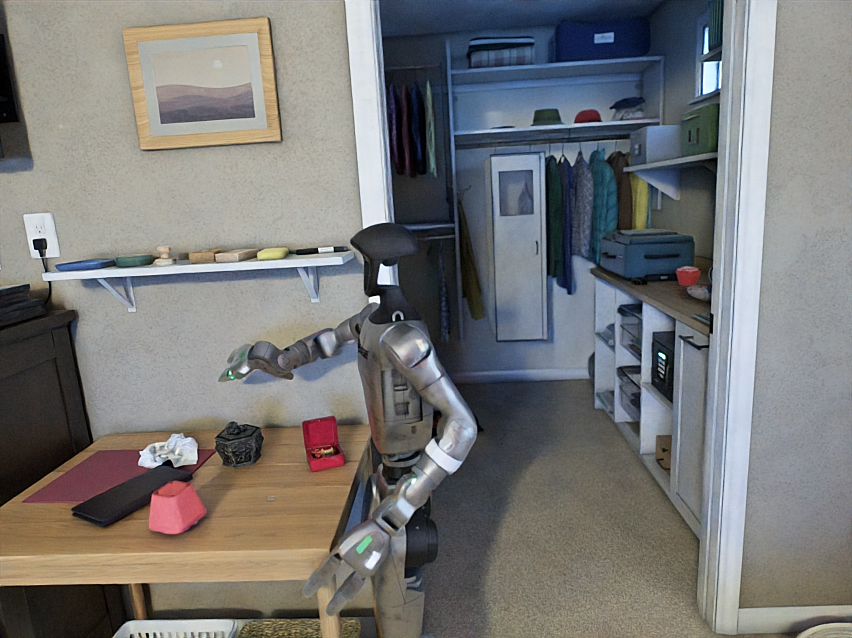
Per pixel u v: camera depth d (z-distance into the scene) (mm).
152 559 1073
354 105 1456
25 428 1442
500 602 1938
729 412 1594
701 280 2768
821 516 1658
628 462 2873
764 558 1694
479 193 3958
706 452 1740
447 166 3929
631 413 3141
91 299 1610
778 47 1401
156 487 1278
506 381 4224
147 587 1803
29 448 1452
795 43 1397
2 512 1253
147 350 1635
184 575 1109
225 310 1601
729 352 1567
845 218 1479
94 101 1495
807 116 1431
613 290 3441
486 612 1895
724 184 1526
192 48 1445
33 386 1477
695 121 2362
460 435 1068
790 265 1510
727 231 1539
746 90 1418
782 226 1490
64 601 1549
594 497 2565
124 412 1679
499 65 3473
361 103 1455
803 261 1507
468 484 2750
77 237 1574
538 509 2496
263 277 1576
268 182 1521
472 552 2221
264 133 1478
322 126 1485
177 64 1456
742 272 1510
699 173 3007
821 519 1660
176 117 1484
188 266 1405
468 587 2022
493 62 3459
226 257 1412
